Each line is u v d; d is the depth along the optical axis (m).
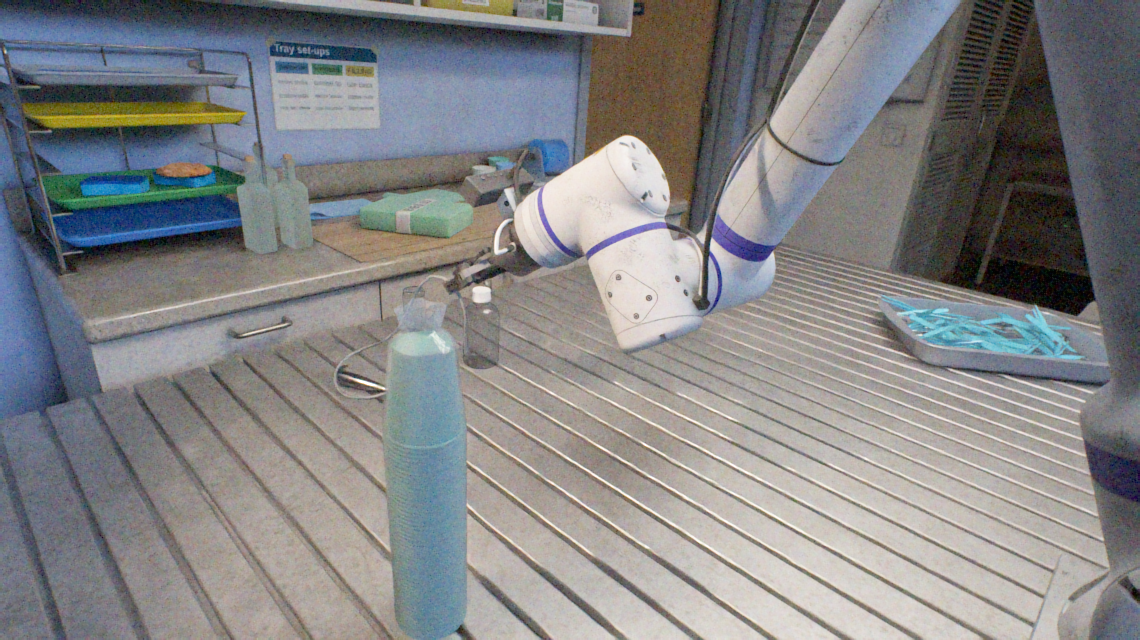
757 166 0.671
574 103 2.354
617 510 0.740
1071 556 0.710
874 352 1.201
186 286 1.079
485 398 0.962
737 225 0.707
